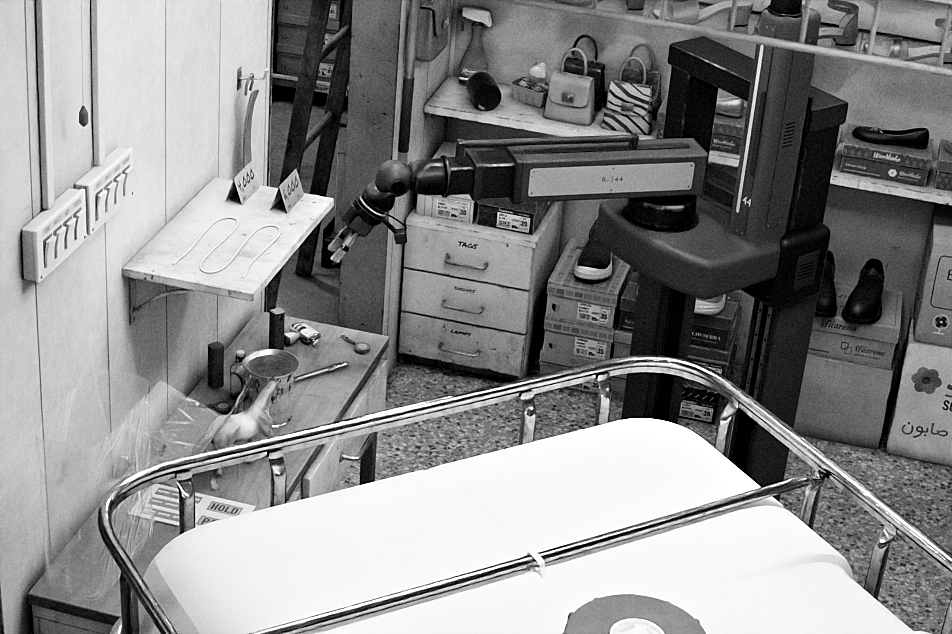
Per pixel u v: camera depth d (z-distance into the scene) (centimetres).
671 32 489.0
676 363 287.1
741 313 518.1
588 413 500.0
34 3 255.5
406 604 232.7
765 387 384.2
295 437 258.9
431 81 494.1
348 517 247.8
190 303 342.9
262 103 361.5
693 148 364.2
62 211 271.9
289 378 336.3
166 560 240.8
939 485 480.1
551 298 498.5
